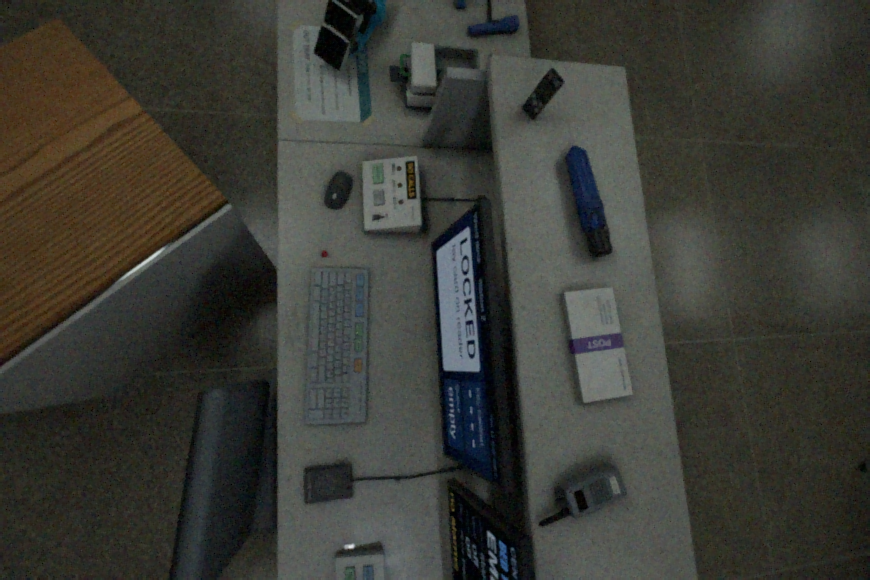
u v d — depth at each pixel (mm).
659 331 932
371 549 1069
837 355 2398
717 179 2435
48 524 1539
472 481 1148
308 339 1112
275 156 1935
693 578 852
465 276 885
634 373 902
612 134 995
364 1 1176
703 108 2503
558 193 938
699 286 2286
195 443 832
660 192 2338
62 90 1061
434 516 1113
